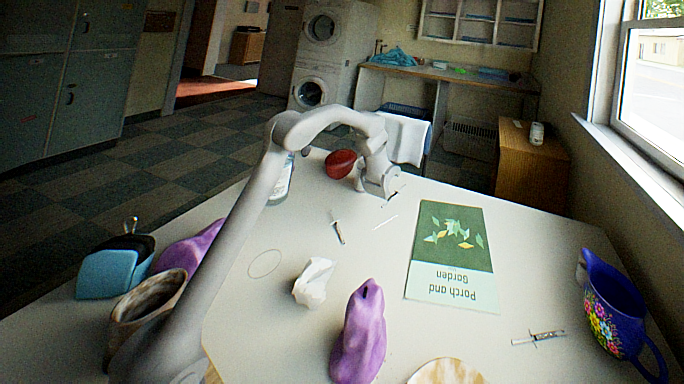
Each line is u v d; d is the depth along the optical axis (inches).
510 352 15.91
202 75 143.52
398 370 14.57
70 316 15.52
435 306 18.10
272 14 128.55
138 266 17.11
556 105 55.54
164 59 87.03
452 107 103.24
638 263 22.85
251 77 149.87
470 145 89.41
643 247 22.49
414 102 107.93
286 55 121.26
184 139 74.91
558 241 25.02
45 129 55.85
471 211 27.78
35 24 52.99
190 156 66.91
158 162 63.14
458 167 74.53
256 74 157.93
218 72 153.70
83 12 58.93
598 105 36.46
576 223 27.74
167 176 58.44
